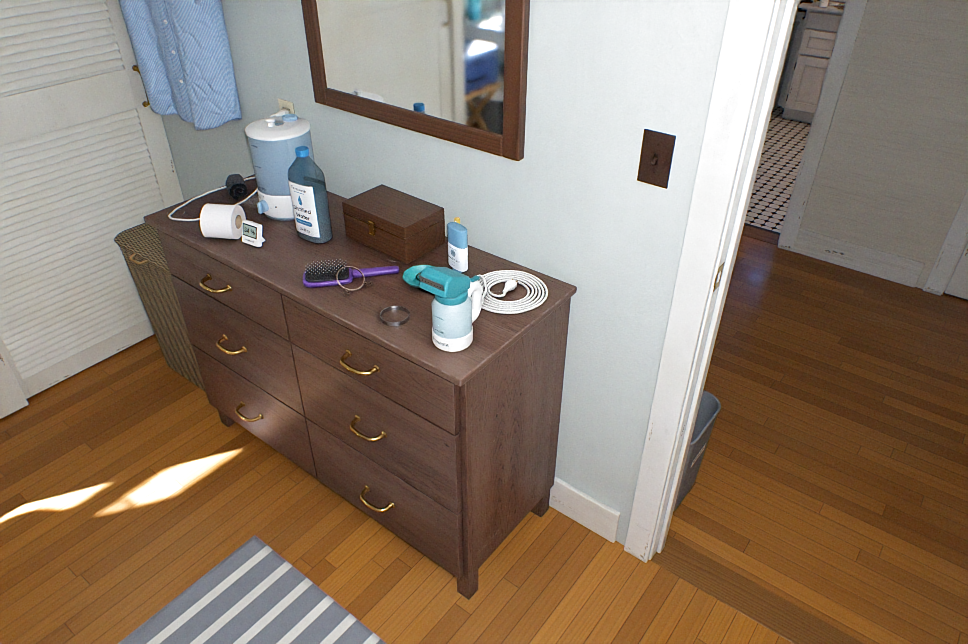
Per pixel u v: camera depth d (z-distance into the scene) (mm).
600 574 1994
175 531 2122
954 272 3120
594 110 1466
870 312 3079
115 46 2414
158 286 2414
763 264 3424
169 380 2709
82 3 2282
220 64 2130
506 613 1895
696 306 1511
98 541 2092
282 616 1884
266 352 1948
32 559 2041
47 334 2594
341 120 1992
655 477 1834
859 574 1991
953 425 2491
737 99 1255
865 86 3004
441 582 1974
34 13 2198
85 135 2439
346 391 1760
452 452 1579
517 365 1625
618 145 1469
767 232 3690
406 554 2051
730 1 1187
